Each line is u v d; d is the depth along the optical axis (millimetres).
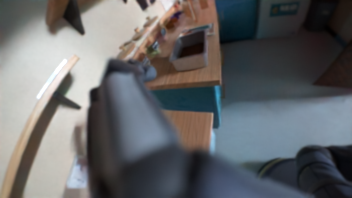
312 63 839
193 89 460
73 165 317
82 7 341
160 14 941
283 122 788
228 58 1495
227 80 1313
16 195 127
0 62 130
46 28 238
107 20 471
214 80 352
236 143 913
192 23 692
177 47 476
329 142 491
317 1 660
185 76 425
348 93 502
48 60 266
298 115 738
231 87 1237
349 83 455
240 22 1267
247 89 1127
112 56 528
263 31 1237
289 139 698
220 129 1053
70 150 333
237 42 1586
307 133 632
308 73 829
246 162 790
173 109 789
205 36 391
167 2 1050
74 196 303
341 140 431
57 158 283
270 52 1204
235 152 877
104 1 432
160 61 583
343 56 367
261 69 1157
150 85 503
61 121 315
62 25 288
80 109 387
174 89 500
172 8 1150
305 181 93
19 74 185
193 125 444
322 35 871
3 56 135
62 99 246
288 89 890
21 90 194
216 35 485
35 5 181
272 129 813
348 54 330
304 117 699
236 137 941
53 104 291
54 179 254
